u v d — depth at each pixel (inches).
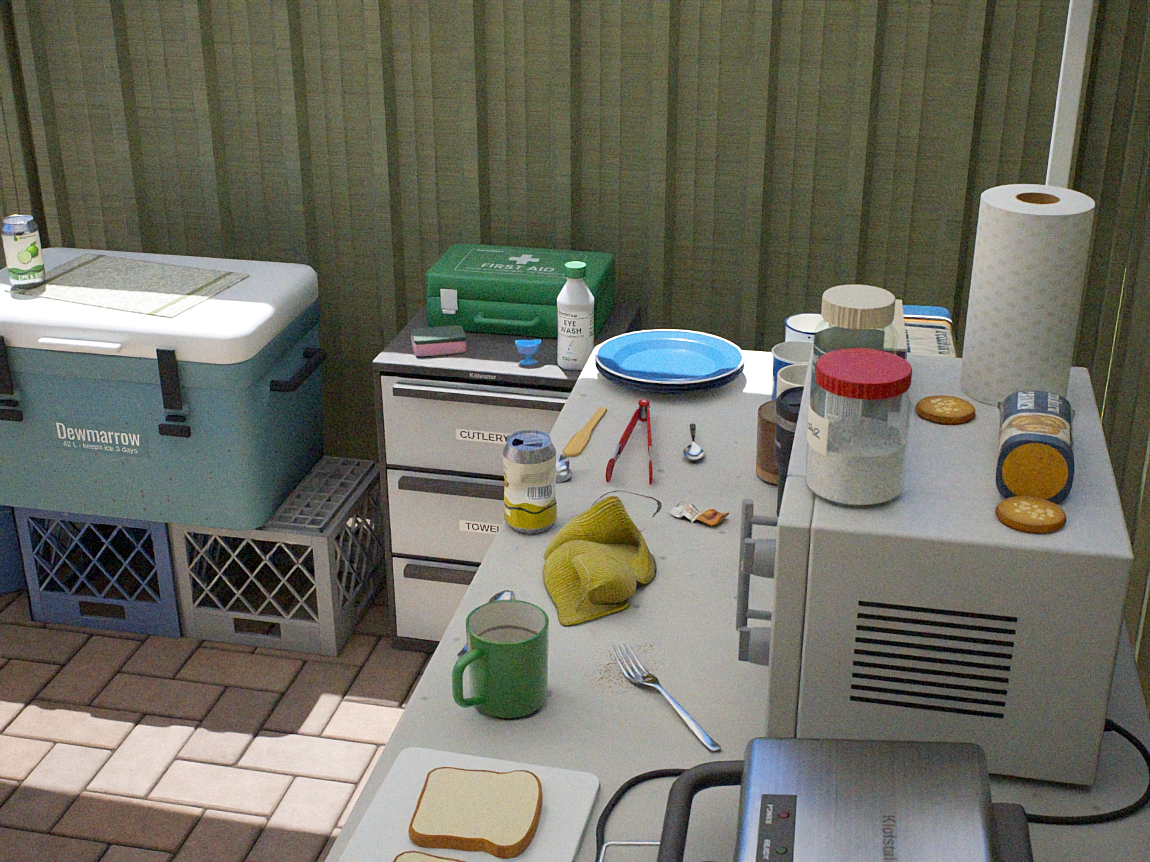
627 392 89.47
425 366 105.96
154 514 112.80
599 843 52.58
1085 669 52.94
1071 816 53.82
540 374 104.32
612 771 56.66
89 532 128.63
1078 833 53.36
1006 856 46.66
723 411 86.89
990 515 53.46
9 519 121.89
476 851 52.03
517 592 68.57
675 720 59.59
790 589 54.17
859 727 55.95
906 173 112.00
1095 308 113.17
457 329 108.78
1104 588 51.49
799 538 53.23
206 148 122.33
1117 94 106.36
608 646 64.46
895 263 115.05
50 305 109.56
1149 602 92.70
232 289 112.59
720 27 110.33
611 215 118.37
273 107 120.68
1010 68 107.16
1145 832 53.39
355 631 119.81
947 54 107.81
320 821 98.62
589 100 114.89
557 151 116.11
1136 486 104.97
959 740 55.26
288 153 120.98
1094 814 54.30
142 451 110.42
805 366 83.46
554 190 117.82
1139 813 54.34
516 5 113.06
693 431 83.97
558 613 66.73
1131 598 100.75
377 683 113.02
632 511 75.70
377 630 119.79
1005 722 54.53
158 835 97.48
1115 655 52.50
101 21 119.70
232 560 126.30
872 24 107.11
